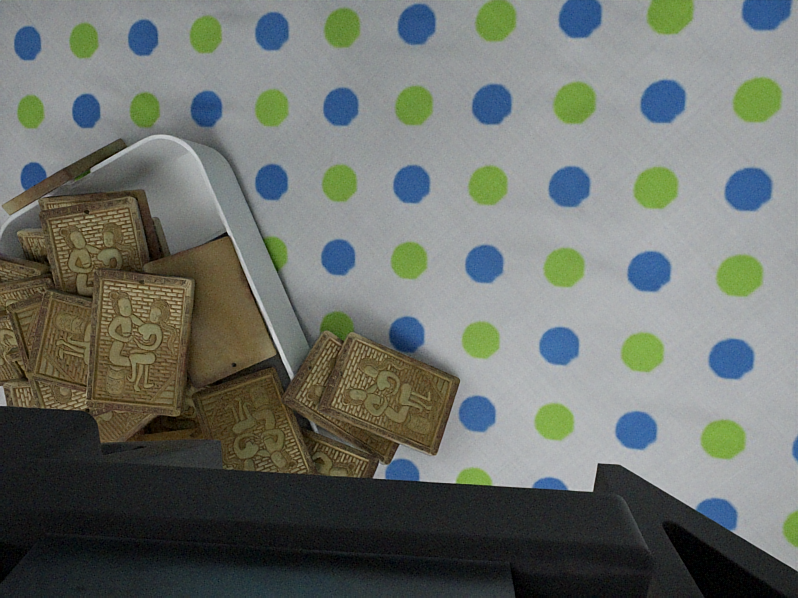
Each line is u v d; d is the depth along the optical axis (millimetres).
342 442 338
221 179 328
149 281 282
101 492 53
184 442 102
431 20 318
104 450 90
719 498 310
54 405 302
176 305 285
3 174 394
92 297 297
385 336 344
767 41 282
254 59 344
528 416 329
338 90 334
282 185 348
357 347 320
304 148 342
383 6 323
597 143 305
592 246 311
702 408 307
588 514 53
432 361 339
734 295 298
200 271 305
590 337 316
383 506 53
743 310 297
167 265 298
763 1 280
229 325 311
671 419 311
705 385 306
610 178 305
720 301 299
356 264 343
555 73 306
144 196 308
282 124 344
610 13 297
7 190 395
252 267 321
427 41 319
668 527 93
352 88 332
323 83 335
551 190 313
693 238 299
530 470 332
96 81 370
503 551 50
